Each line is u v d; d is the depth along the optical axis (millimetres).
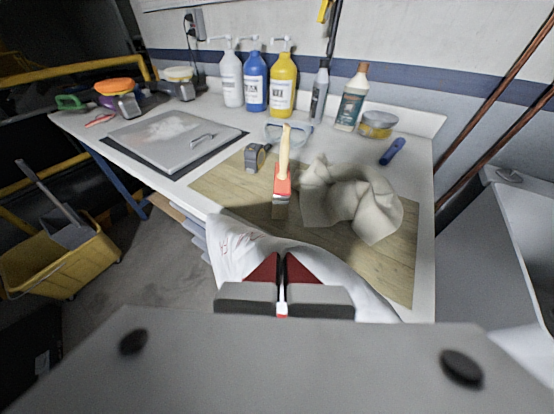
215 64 935
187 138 576
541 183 494
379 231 329
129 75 3737
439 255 604
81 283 1035
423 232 334
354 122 615
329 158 517
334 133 633
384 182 387
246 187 427
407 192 412
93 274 1077
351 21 551
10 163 1678
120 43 6164
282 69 609
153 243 1345
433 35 473
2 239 1810
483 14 403
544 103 409
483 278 394
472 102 508
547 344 243
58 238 874
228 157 522
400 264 288
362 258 296
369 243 315
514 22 383
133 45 5004
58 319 966
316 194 389
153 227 1451
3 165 1643
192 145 542
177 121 678
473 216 515
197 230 530
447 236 604
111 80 684
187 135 591
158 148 533
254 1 662
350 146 566
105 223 1416
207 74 1005
